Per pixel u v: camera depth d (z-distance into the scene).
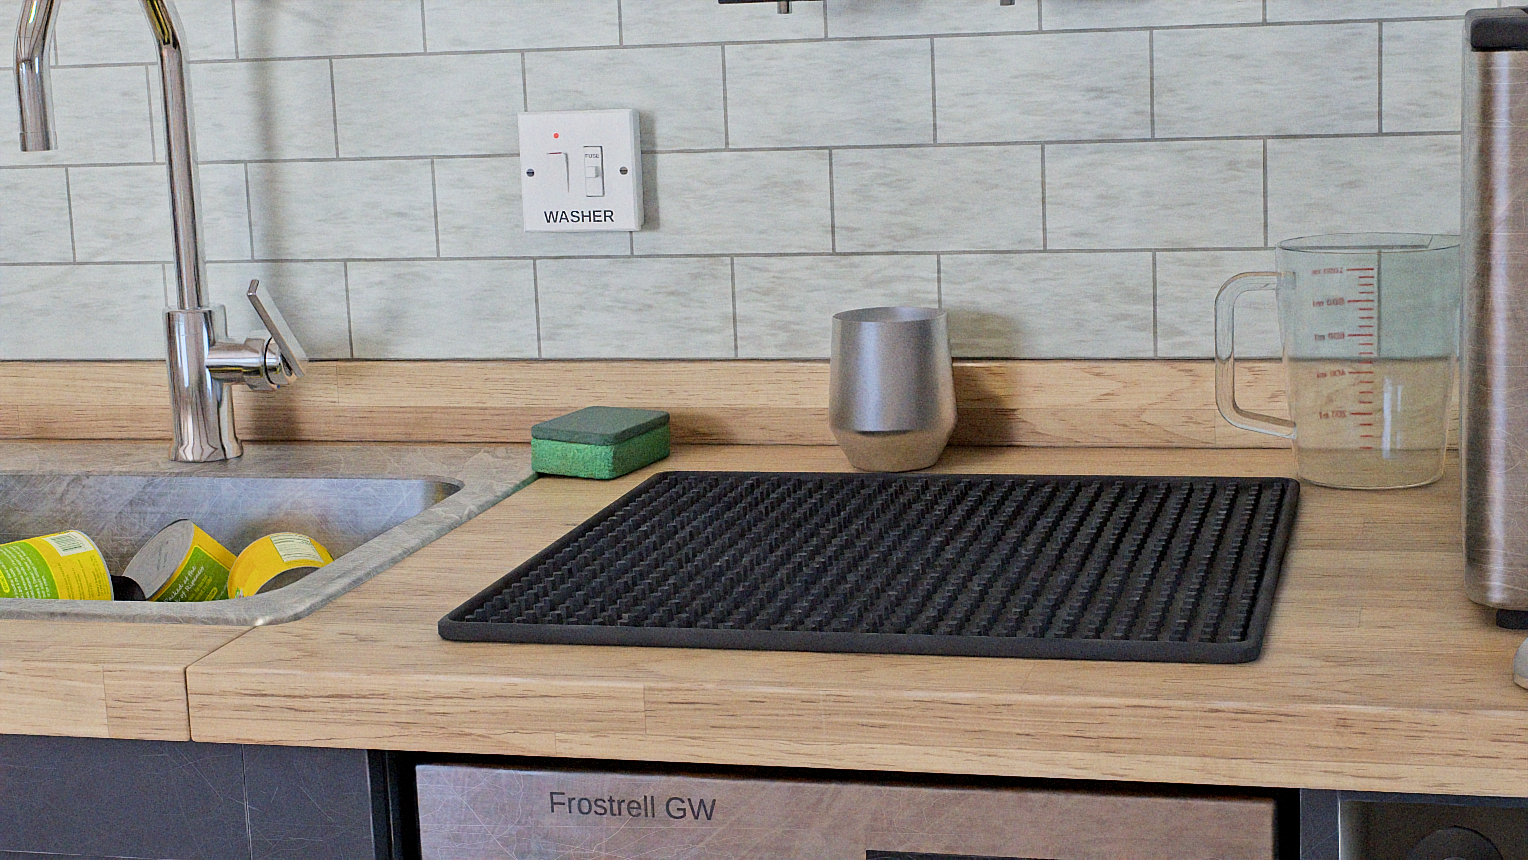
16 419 1.950
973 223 1.741
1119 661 1.203
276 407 1.891
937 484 1.588
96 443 1.921
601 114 1.770
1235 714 1.130
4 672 1.292
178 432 1.816
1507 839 1.713
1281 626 1.254
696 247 1.796
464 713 1.229
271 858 1.295
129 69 1.884
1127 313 1.725
